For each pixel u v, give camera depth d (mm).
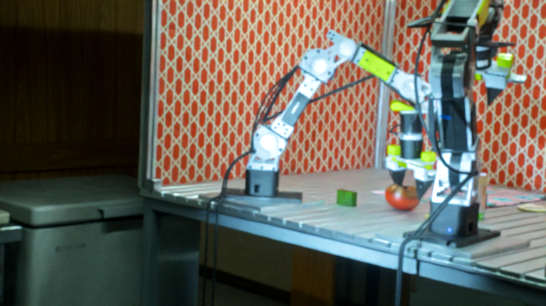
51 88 3023
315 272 4355
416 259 1783
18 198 2497
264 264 4759
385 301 4177
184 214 2280
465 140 1800
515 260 1719
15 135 2949
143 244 2403
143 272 2407
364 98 3066
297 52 2790
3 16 2876
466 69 1693
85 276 2507
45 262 2412
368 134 3105
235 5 2574
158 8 2336
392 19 3089
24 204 2410
